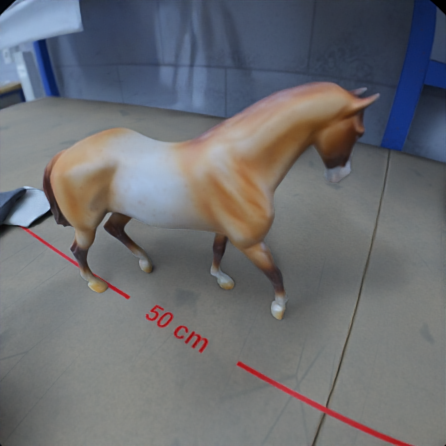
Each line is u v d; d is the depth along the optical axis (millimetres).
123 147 135
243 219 137
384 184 362
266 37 532
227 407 148
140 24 662
